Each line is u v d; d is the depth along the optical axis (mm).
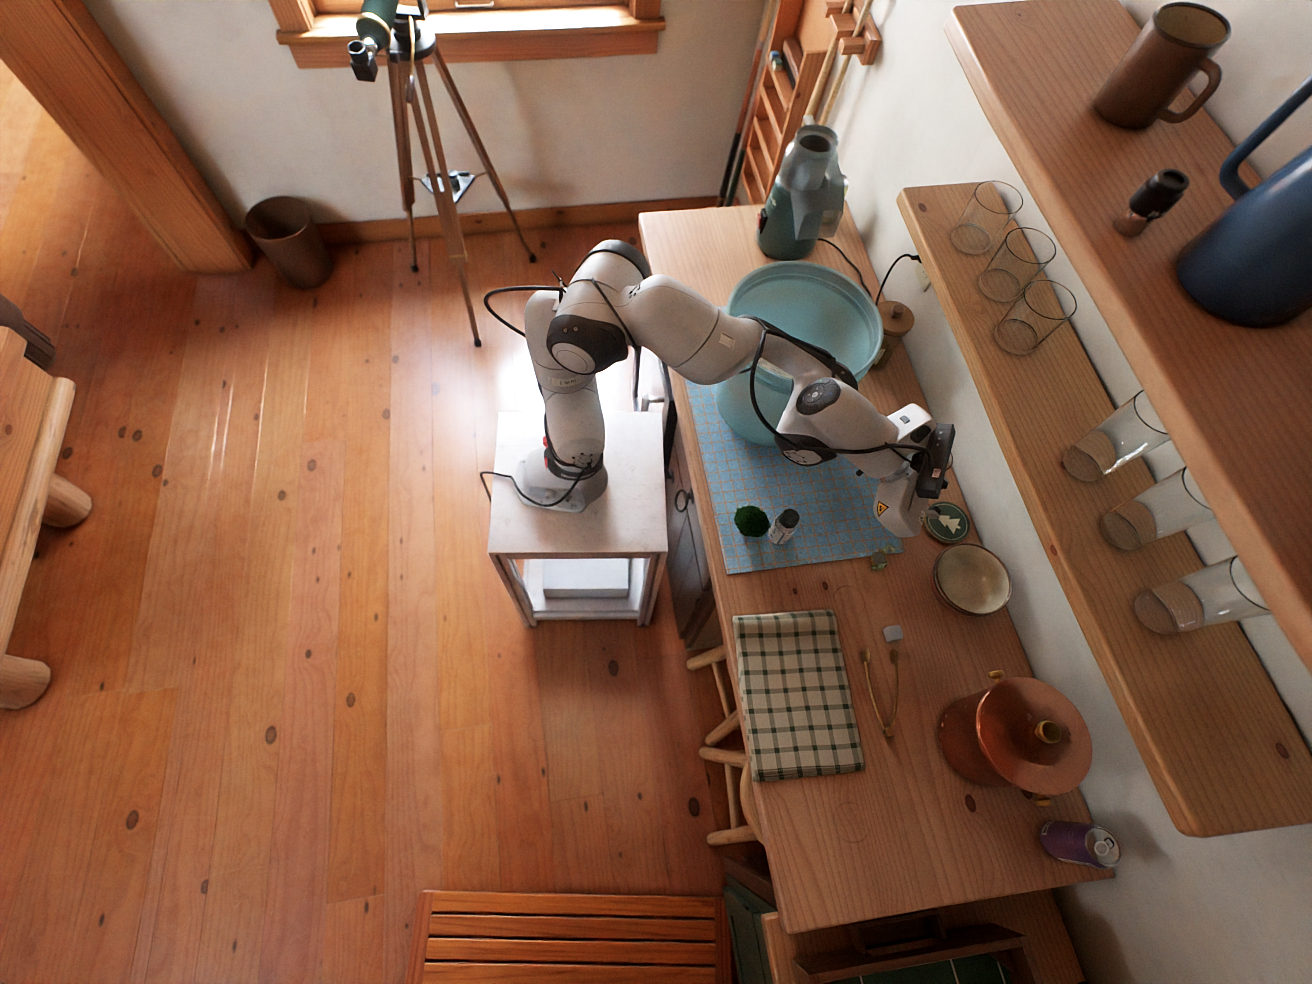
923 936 1198
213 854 1863
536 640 2159
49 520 2178
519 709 2064
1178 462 909
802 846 1112
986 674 1249
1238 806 757
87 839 1870
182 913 1803
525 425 1628
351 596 2197
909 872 1101
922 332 1502
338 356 2610
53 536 2246
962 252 1117
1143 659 826
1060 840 1071
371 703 2054
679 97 2479
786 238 1609
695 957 1777
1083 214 736
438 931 1779
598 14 2193
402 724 2031
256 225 2583
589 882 1868
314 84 2251
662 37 2270
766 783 1152
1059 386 1004
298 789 1941
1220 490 601
